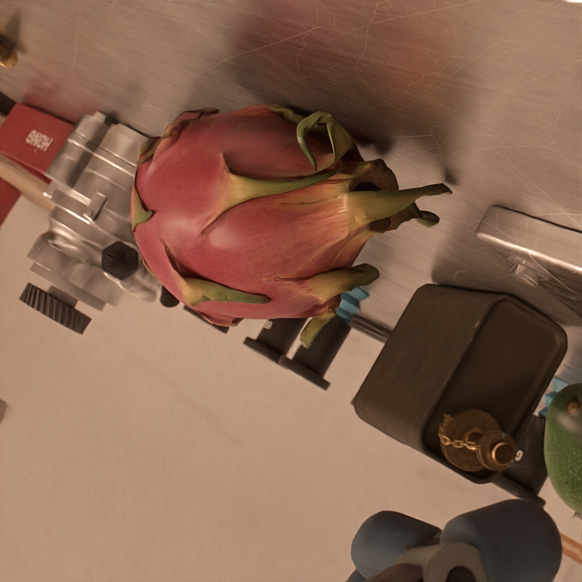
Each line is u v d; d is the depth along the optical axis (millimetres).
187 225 456
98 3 510
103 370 1456
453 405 591
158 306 1458
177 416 1337
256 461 1232
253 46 434
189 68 529
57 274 759
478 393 595
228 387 1313
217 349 1356
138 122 765
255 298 456
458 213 501
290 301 459
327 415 1209
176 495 1274
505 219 444
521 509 253
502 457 547
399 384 638
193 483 1268
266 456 1228
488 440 552
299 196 451
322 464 1179
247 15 401
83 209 790
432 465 1103
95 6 518
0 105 1280
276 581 1136
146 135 800
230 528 1205
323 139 475
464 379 594
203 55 490
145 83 623
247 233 448
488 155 397
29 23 651
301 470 1191
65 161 794
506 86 326
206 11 425
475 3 285
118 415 1396
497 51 306
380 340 1111
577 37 271
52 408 1476
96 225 788
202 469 1271
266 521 1183
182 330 1408
